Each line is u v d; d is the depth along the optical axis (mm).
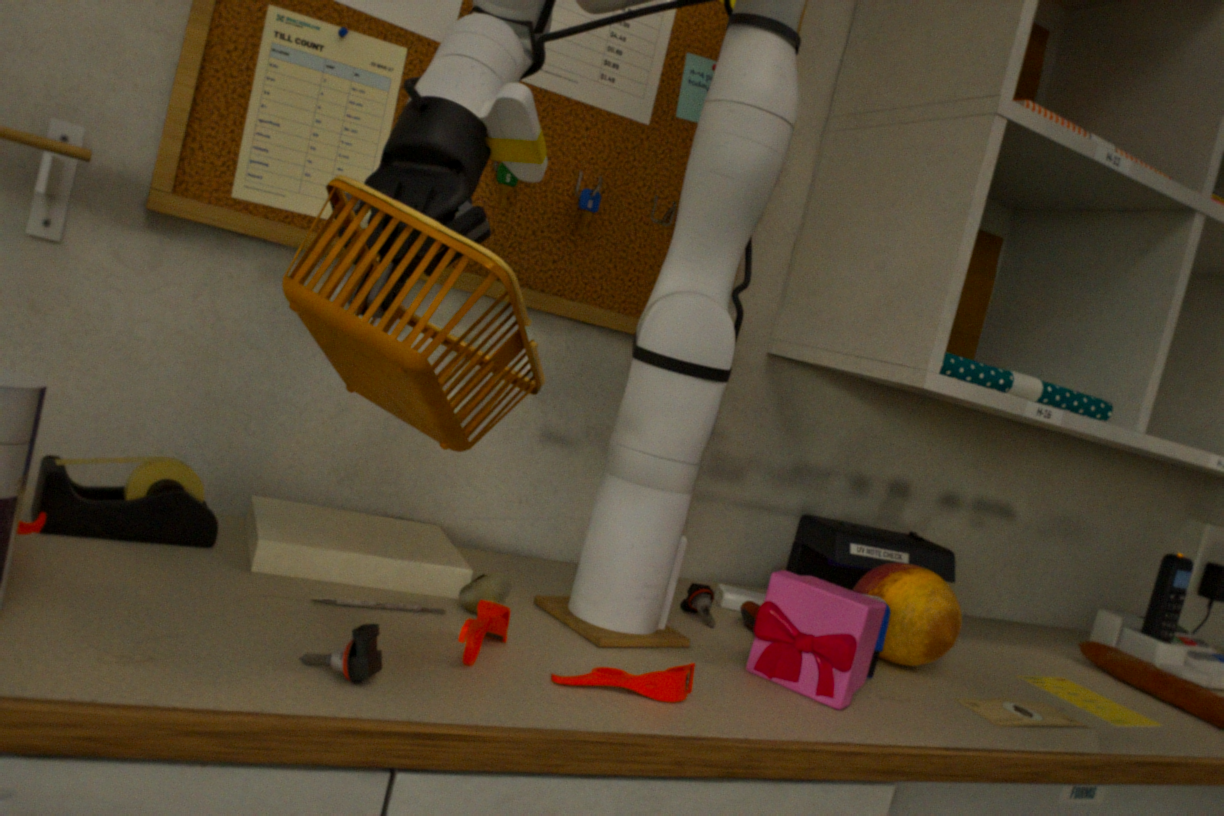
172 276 987
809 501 1375
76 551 817
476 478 1161
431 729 664
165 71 953
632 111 1153
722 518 1318
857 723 897
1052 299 1343
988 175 1029
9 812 564
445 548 1018
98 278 959
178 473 904
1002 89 1018
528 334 1159
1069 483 1596
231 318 1018
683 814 772
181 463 906
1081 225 1323
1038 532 1584
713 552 1321
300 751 627
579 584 979
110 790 586
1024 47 1022
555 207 1134
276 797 630
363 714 658
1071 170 1153
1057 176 1195
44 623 665
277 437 1057
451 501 1153
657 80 1160
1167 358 1555
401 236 593
